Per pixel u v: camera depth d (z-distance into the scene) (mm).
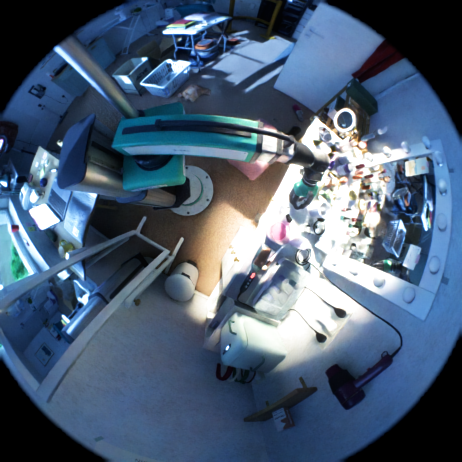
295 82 1038
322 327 560
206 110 1313
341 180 631
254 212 1487
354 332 390
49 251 650
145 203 855
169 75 1127
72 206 640
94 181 353
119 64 1020
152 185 497
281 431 232
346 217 644
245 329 628
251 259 753
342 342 412
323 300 610
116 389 308
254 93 1298
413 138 259
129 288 685
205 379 612
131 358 516
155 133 314
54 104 708
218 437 256
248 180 1443
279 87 1234
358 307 441
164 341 754
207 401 467
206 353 823
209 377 637
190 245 1498
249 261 754
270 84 1278
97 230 1411
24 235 488
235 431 307
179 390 476
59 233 691
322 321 582
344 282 585
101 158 350
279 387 507
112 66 1005
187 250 1502
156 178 477
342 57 384
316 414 236
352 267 482
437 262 125
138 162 418
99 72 138
